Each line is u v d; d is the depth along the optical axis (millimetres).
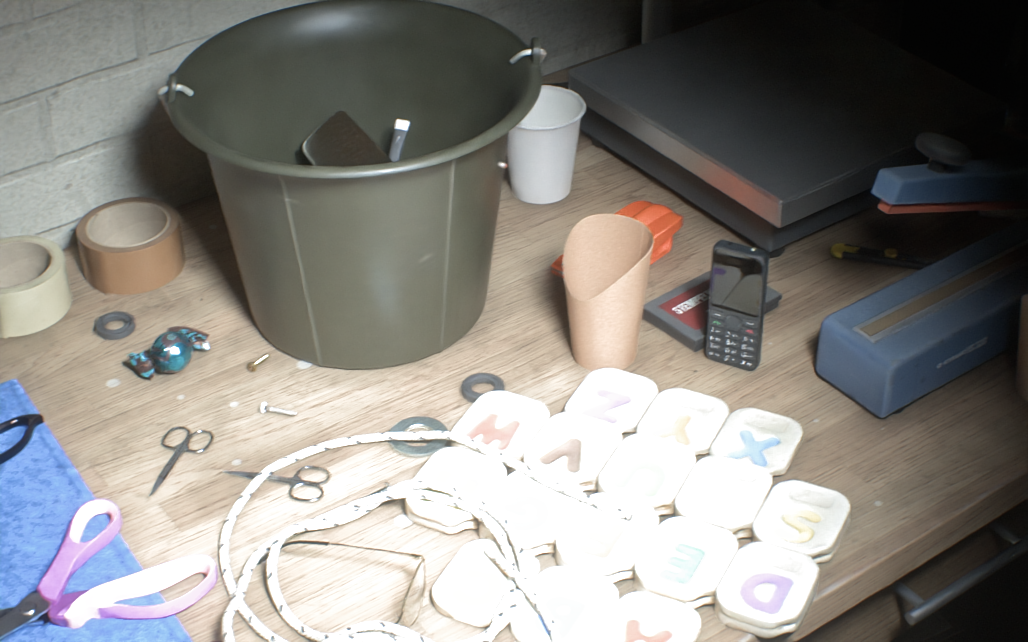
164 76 1698
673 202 1774
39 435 1473
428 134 1659
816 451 1454
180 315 1623
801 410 1499
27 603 1287
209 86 1540
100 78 1655
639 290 1499
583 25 2003
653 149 1767
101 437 1478
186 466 1446
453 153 1394
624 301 1495
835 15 1909
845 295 1638
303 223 1439
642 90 1768
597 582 1319
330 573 1342
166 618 1296
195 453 1460
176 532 1380
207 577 1315
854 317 1500
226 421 1495
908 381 1471
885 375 1454
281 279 1497
